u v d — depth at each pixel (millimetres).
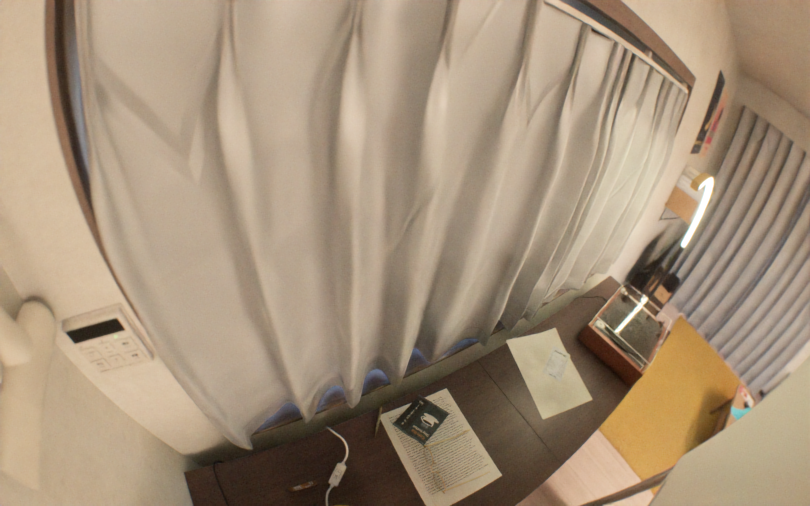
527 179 645
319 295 553
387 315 689
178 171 289
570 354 992
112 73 179
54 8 83
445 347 857
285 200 394
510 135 484
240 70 259
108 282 278
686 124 1051
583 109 604
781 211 1391
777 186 1393
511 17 370
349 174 363
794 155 1160
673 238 2561
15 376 112
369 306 650
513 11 364
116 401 372
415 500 602
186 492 478
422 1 323
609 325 981
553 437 753
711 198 2052
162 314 337
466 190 574
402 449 704
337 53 307
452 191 584
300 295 511
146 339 356
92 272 257
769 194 1487
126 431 369
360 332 580
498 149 498
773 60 755
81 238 230
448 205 603
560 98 523
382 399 925
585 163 661
